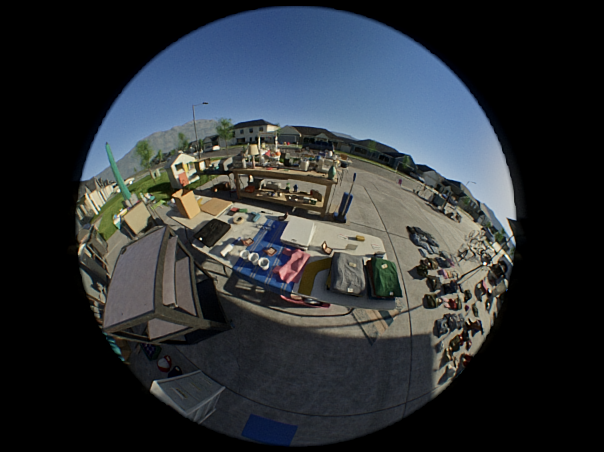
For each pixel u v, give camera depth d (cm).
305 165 220.1
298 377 56.8
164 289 33.2
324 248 92.0
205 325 47.4
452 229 302.2
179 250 149.7
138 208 102.2
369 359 64.1
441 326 56.5
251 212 120.2
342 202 215.0
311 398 37.6
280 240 94.0
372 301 60.2
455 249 190.8
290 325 100.7
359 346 78.6
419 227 266.1
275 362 68.2
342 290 60.5
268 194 264.9
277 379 53.9
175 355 40.4
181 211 107.2
